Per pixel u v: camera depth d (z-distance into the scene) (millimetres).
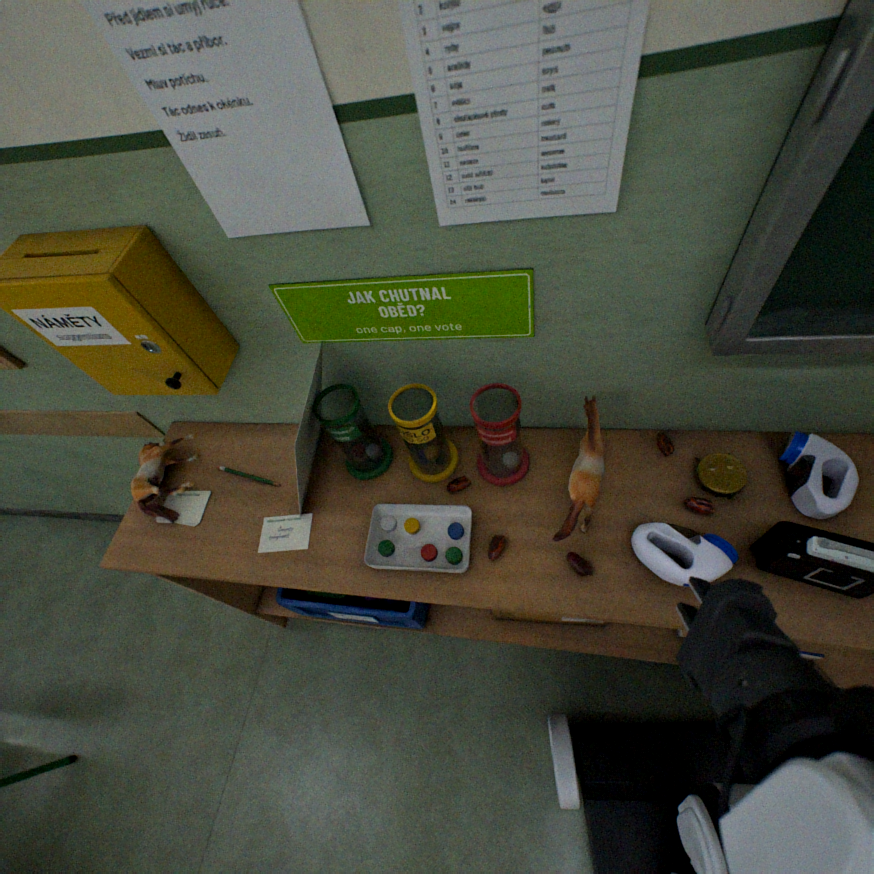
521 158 511
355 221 604
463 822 1281
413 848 1273
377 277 686
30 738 1619
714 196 522
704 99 448
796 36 405
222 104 508
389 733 1421
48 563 1981
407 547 871
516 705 1398
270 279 718
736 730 356
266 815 1374
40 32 483
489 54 437
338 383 929
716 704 407
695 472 836
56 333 717
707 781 1090
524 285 655
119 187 617
